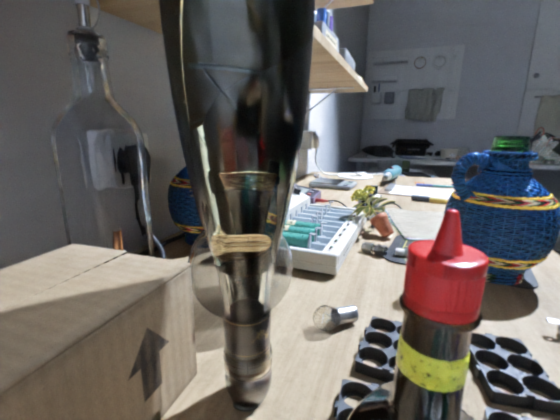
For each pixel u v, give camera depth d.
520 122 2.457
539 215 0.332
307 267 0.407
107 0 0.361
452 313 0.090
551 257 0.466
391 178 1.073
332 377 0.238
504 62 2.429
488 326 0.301
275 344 0.274
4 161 0.316
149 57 0.479
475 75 2.512
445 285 0.089
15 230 0.331
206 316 0.314
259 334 0.197
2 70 0.308
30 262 0.216
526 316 0.317
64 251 0.235
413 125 2.748
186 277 0.214
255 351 0.198
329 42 0.591
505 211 0.338
